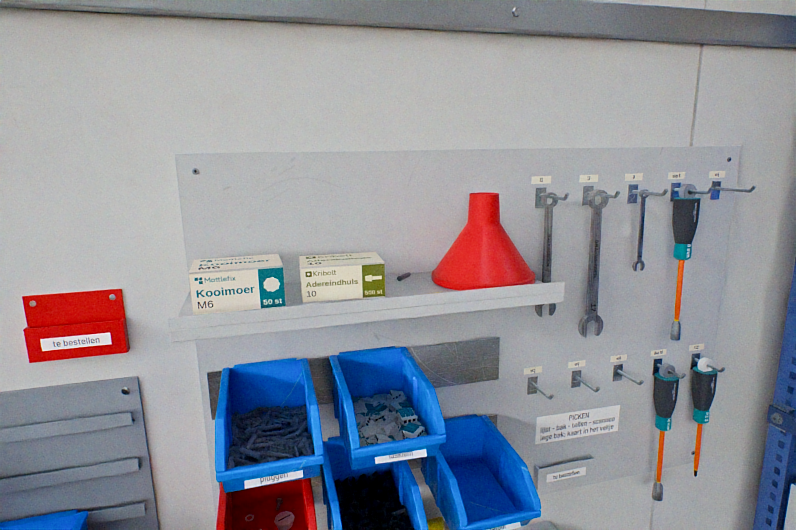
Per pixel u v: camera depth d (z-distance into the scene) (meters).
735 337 0.877
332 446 0.680
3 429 0.578
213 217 0.594
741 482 0.958
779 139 0.813
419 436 0.578
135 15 0.543
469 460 0.748
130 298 0.600
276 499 0.662
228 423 0.565
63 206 0.562
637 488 0.888
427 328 0.698
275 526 0.627
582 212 0.727
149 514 0.654
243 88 0.586
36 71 0.530
